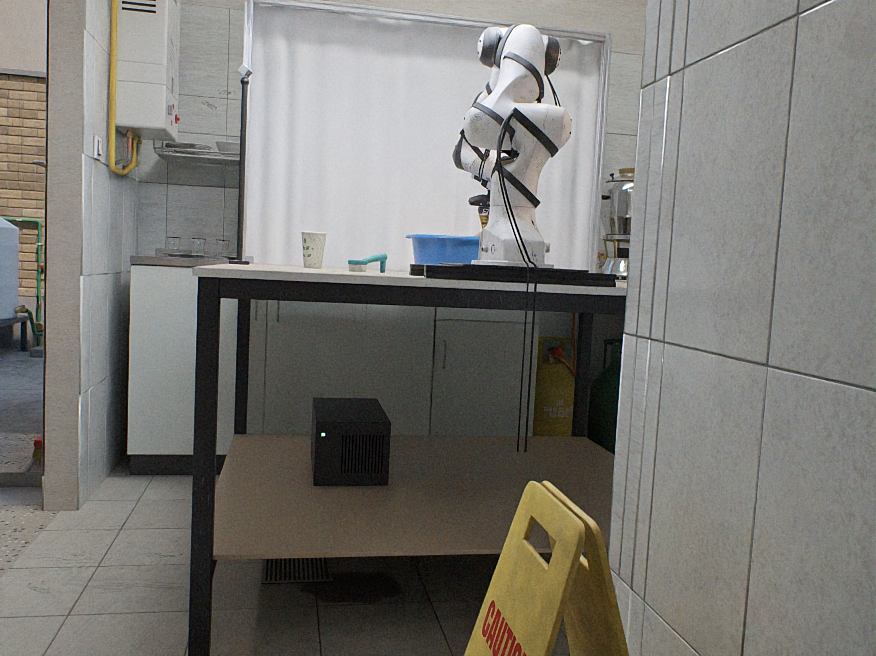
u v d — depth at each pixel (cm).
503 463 262.6
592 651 101.6
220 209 353.2
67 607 191.5
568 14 376.7
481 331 321.4
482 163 230.1
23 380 505.2
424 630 189.2
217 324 161.6
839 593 76.9
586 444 298.2
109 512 261.9
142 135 305.9
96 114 266.1
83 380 261.5
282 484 225.3
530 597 95.6
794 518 84.0
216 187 352.1
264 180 286.2
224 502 206.3
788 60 87.9
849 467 76.2
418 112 294.2
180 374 299.4
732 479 95.8
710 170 103.4
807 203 83.8
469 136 181.3
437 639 185.0
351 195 293.4
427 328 316.8
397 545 181.4
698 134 106.8
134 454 305.4
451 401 321.5
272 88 283.4
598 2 379.1
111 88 279.0
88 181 258.9
